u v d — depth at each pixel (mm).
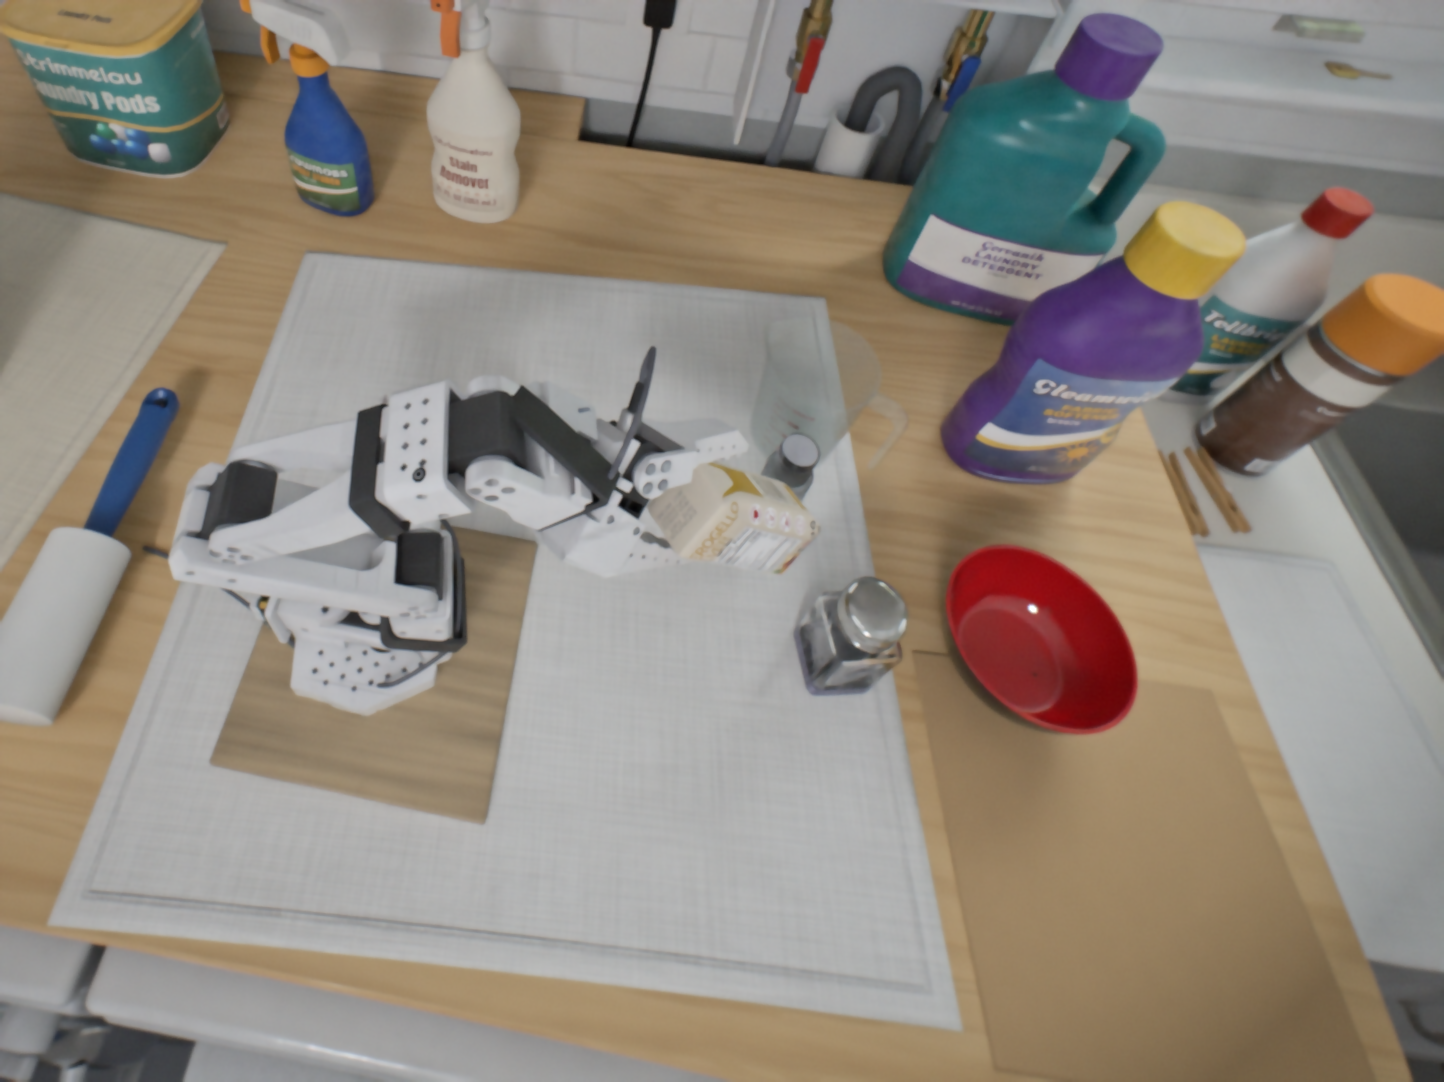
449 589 479
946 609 547
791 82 886
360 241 821
